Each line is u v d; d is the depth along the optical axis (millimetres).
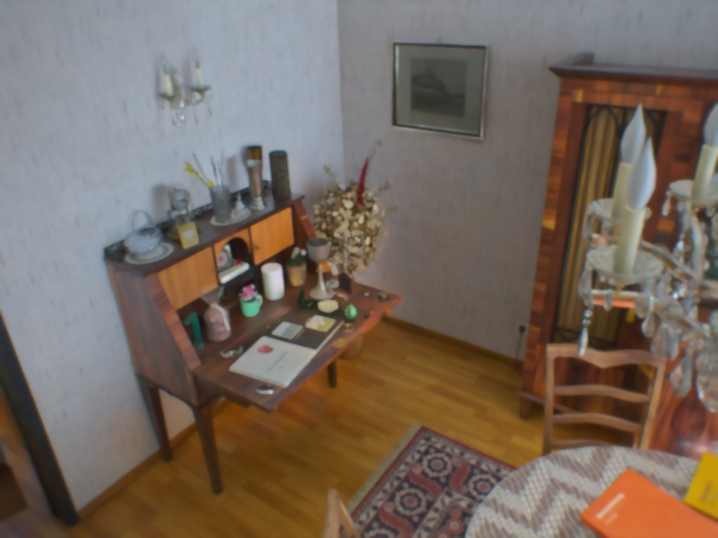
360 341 3870
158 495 2915
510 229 3381
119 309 2697
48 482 2664
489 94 3125
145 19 2447
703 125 2210
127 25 2387
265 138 3222
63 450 2633
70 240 2411
